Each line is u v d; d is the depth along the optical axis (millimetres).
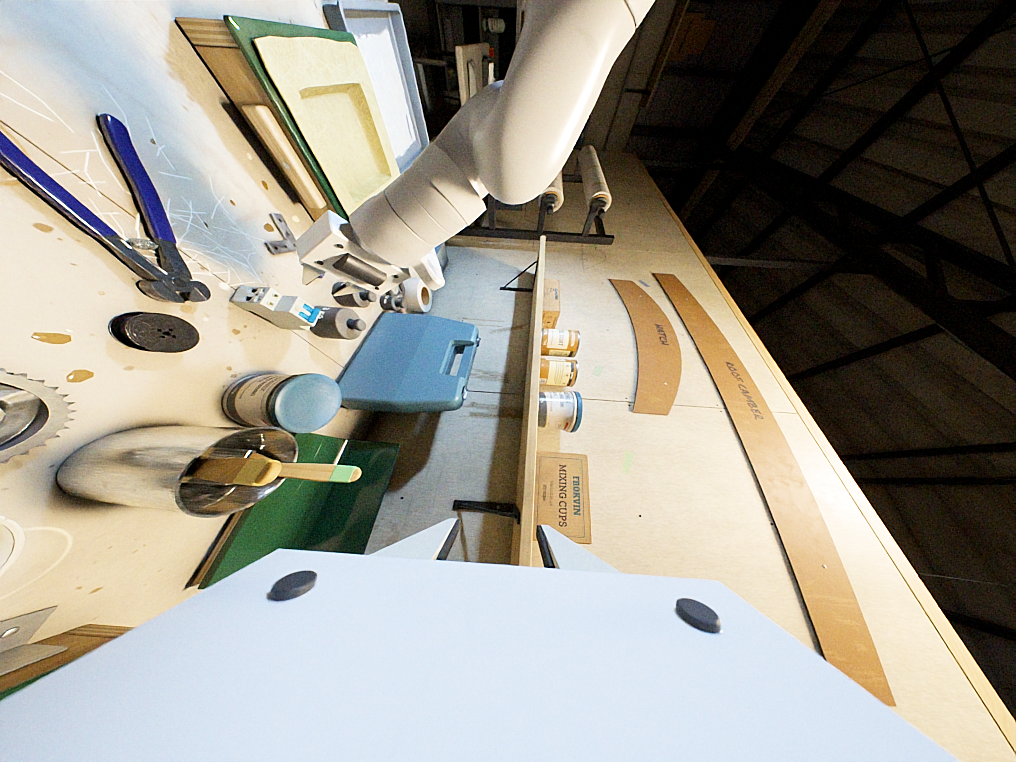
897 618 503
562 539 91
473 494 609
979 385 1553
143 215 238
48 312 199
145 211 237
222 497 266
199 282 277
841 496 637
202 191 283
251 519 356
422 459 654
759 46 2608
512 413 741
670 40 2474
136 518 262
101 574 243
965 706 438
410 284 774
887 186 1916
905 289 1314
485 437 695
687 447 699
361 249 264
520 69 149
